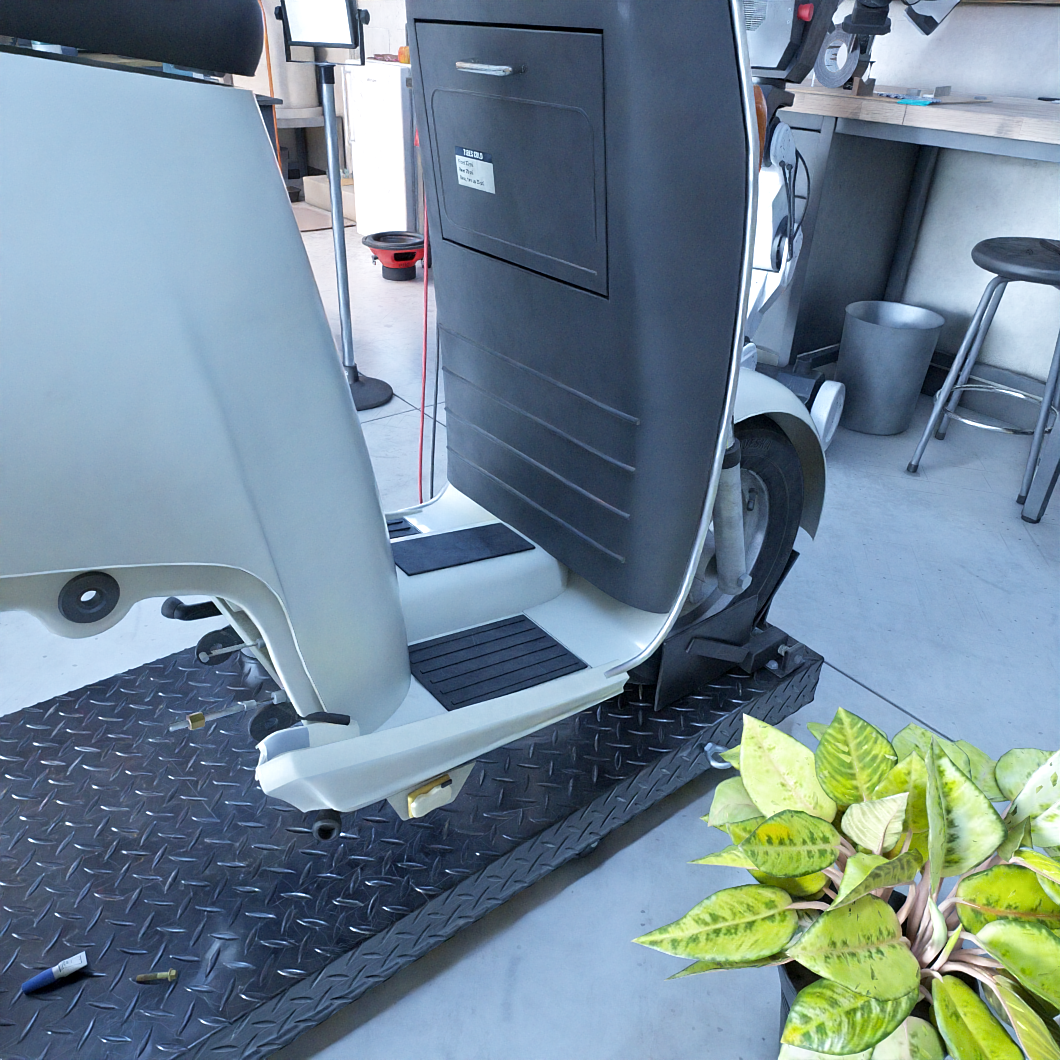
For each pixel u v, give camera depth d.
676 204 0.691
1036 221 2.509
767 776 0.922
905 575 1.961
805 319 2.649
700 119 0.660
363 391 2.695
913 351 2.476
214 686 1.289
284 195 0.601
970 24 2.493
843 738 0.896
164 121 0.488
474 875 1.028
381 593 0.731
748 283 0.734
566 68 0.690
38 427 0.446
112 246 0.463
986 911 0.857
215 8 0.492
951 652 1.725
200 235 0.515
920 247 2.797
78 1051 0.838
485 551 0.966
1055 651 1.739
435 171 0.899
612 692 0.903
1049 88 2.386
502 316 0.911
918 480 2.373
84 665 1.603
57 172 0.442
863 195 2.564
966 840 0.831
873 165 2.532
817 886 0.903
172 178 0.496
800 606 1.843
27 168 0.431
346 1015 1.065
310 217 4.973
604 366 0.809
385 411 2.652
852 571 1.968
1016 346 2.654
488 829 1.081
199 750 1.178
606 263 0.749
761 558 1.321
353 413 0.700
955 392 2.517
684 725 1.252
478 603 0.933
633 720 1.257
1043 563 2.025
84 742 1.184
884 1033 0.809
